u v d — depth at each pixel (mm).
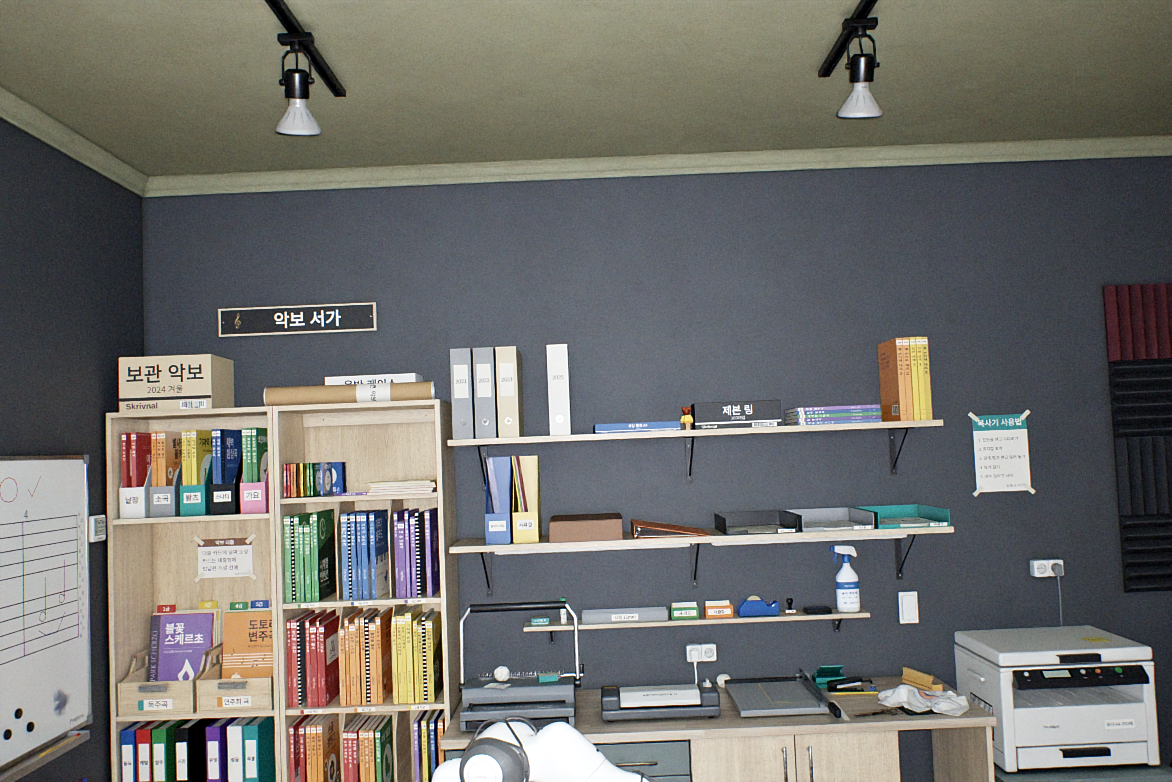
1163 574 3720
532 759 1655
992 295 3821
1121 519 3752
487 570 3760
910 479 3781
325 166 3776
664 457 3788
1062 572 3701
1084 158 3842
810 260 3830
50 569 3060
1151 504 3741
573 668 3743
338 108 3159
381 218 3842
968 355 3808
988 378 3803
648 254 3832
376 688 3444
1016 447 3786
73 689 3163
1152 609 3752
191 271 3831
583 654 3746
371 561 3465
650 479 3783
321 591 3492
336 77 2899
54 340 3172
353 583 3463
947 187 3845
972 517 3773
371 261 3832
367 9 2470
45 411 3102
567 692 3283
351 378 3629
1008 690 3242
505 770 1614
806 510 3768
